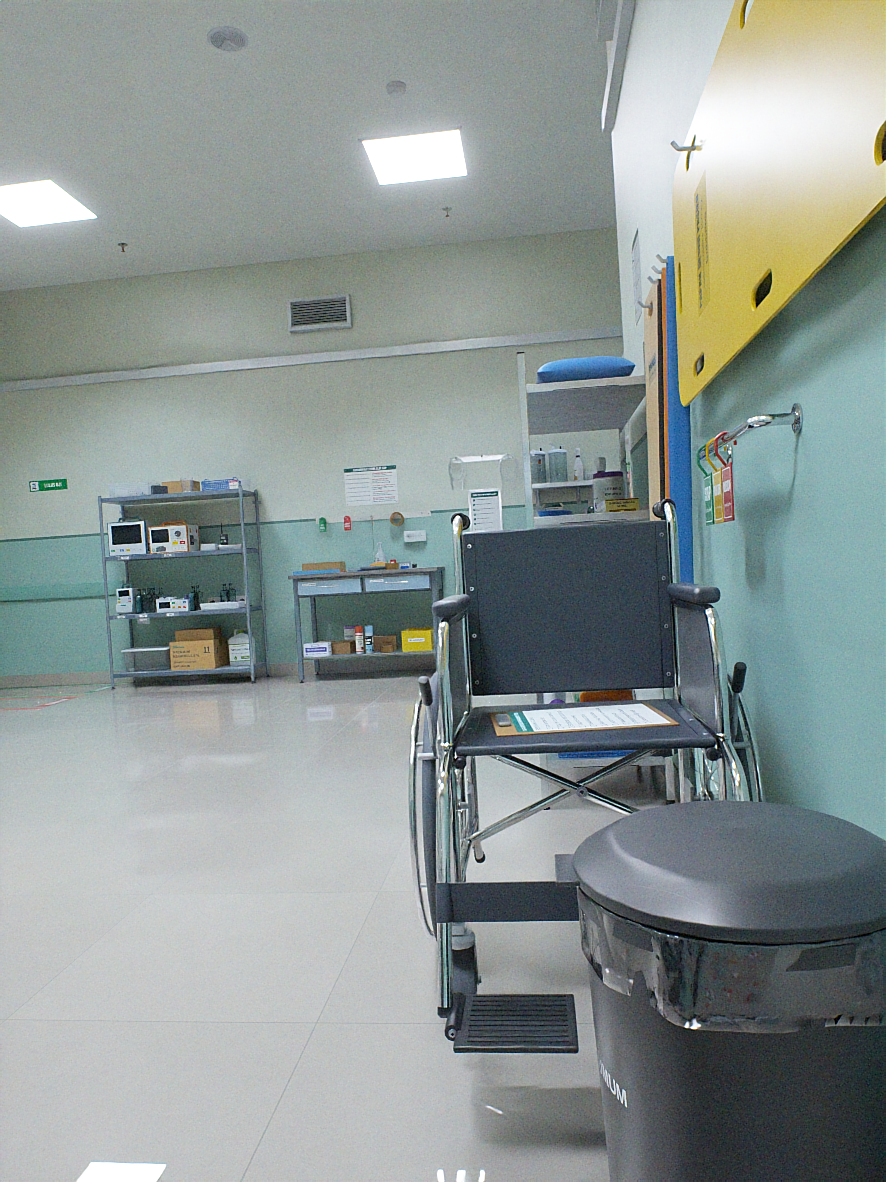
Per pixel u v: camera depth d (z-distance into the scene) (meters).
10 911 2.079
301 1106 1.249
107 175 5.042
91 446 6.833
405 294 6.507
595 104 4.577
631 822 0.899
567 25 3.875
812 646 1.296
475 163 5.185
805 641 1.330
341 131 4.709
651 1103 0.754
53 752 4.090
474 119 4.665
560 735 1.431
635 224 2.968
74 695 6.223
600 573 1.744
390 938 1.810
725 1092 0.707
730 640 1.858
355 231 6.124
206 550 6.396
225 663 6.613
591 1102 1.219
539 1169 1.089
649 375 2.479
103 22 3.651
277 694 5.662
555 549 1.752
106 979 1.691
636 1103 0.770
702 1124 0.720
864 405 1.042
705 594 1.415
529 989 1.558
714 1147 0.717
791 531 1.371
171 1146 1.174
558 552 1.752
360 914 1.947
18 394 6.887
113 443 6.811
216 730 4.441
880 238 0.965
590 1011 1.468
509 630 1.769
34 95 4.163
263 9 3.638
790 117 1.104
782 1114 0.696
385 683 5.896
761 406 1.505
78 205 5.388
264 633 6.674
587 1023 1.431
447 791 1.295
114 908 2.064
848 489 1.112
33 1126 1.232
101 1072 1.364
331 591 6.106
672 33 2.095
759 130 1.250
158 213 5.614
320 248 6.406
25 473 6.904
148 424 6.773
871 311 1.003
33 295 6.842
